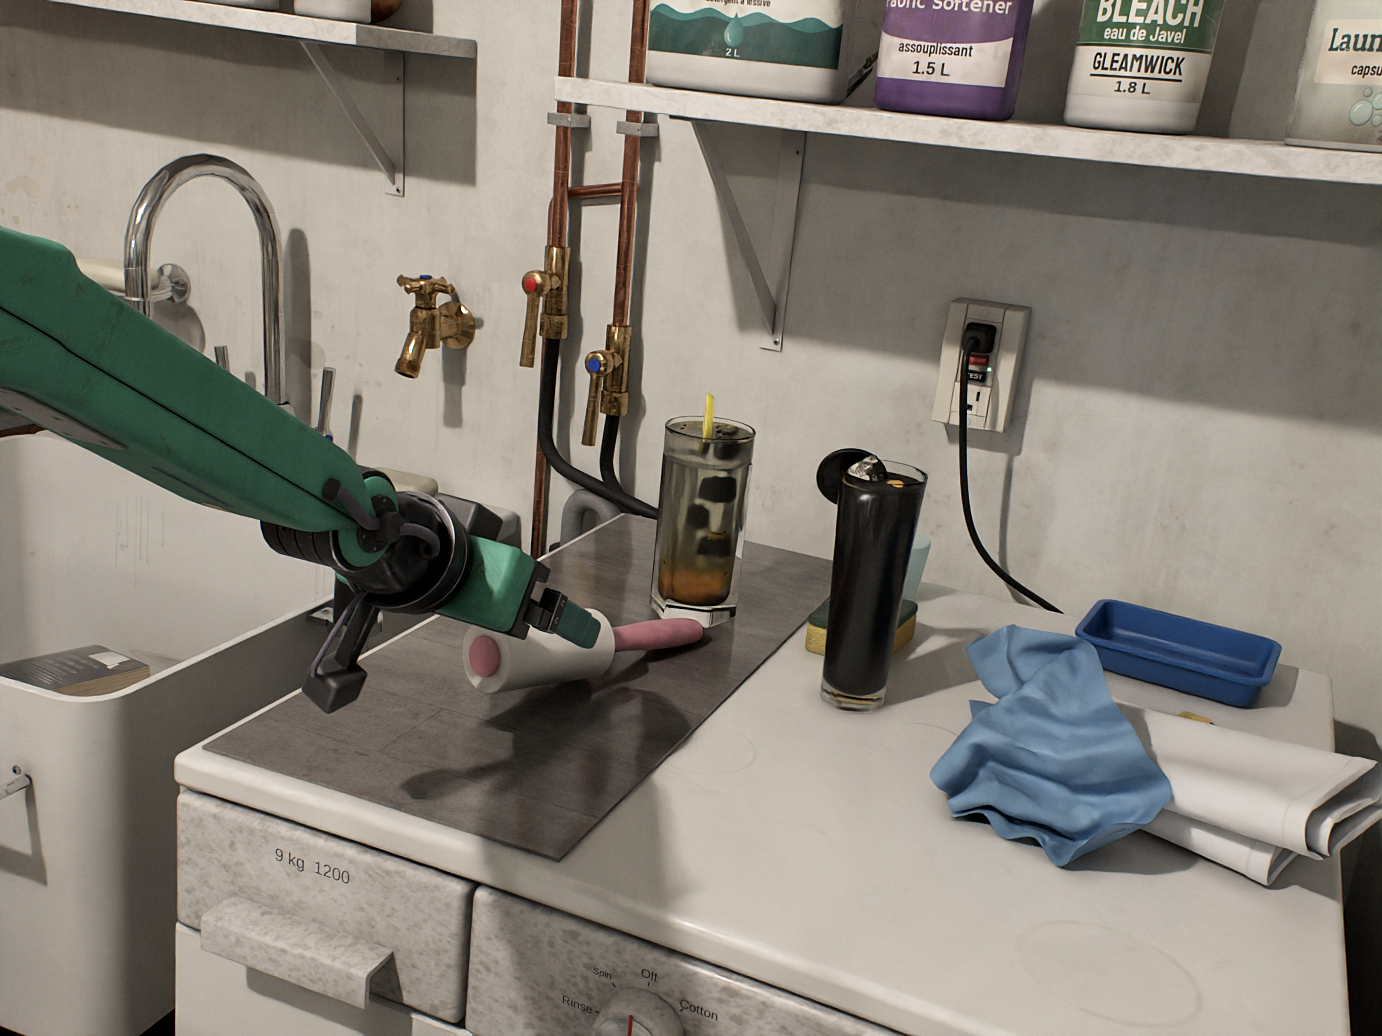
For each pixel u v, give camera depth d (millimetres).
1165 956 758
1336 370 1189
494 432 1543
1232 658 1168
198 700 1127
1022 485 1319
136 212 1344
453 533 754
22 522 1654
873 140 1290
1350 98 918
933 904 780
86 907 1105
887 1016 704
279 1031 889
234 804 859
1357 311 1171
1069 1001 712
